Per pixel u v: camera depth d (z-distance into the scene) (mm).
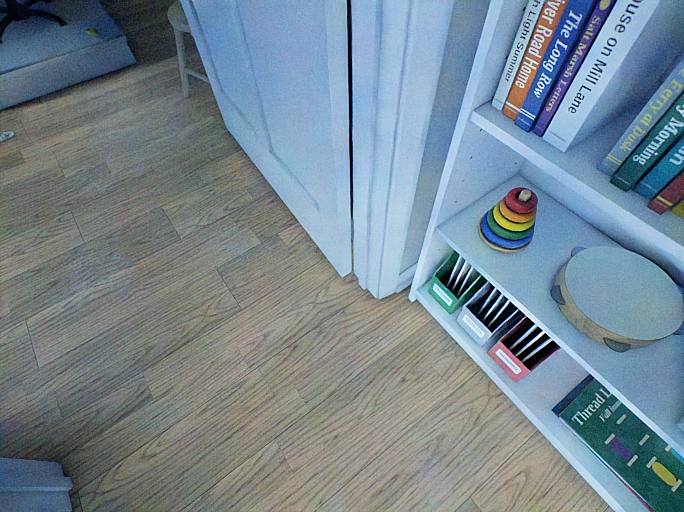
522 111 551
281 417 1020
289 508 911
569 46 456
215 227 1383
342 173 847
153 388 1076
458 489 919
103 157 1607
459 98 694
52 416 1048
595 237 825
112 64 1929
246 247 1329
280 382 1070
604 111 514
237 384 1072
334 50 610
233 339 1145
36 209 1460
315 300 1206
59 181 1538
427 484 927
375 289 1156
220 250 1326
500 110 590
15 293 1263
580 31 445
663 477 827
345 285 1231
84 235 1384
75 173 1560
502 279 778
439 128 724
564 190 855
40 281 1284
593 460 868
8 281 1289
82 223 1415
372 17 525
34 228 1410
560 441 890
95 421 1036
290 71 802
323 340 1132
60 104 1815
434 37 524
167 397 1061
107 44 1853
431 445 971
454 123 744
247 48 960
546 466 939
